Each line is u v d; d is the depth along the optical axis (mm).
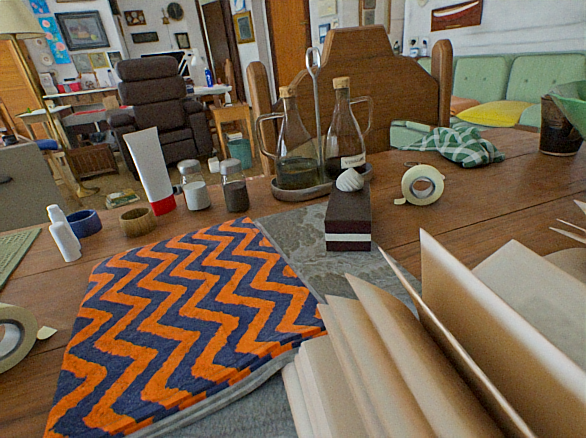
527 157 580
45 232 506
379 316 173
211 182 2894
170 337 255
